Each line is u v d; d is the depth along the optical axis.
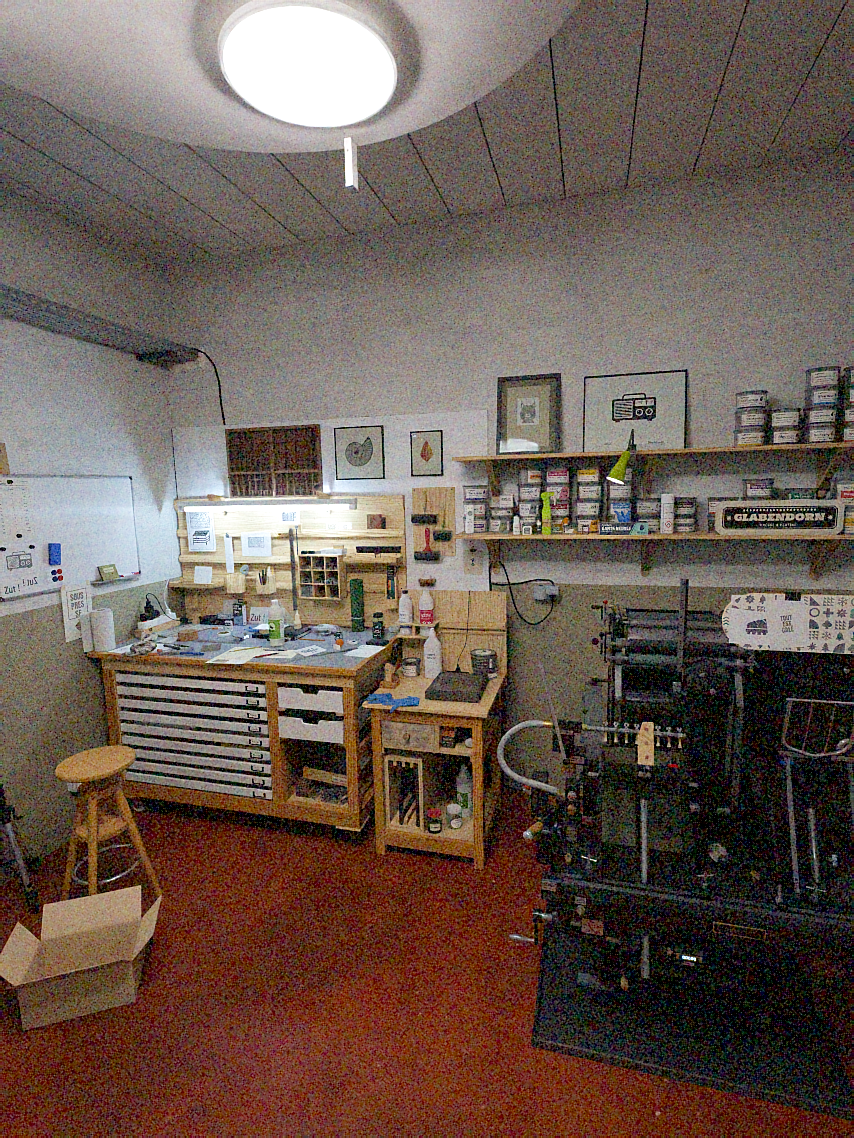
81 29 1.276
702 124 2.430
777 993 2.033
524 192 2.947
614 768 1.837
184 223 3.152
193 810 3.400
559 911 1.960
